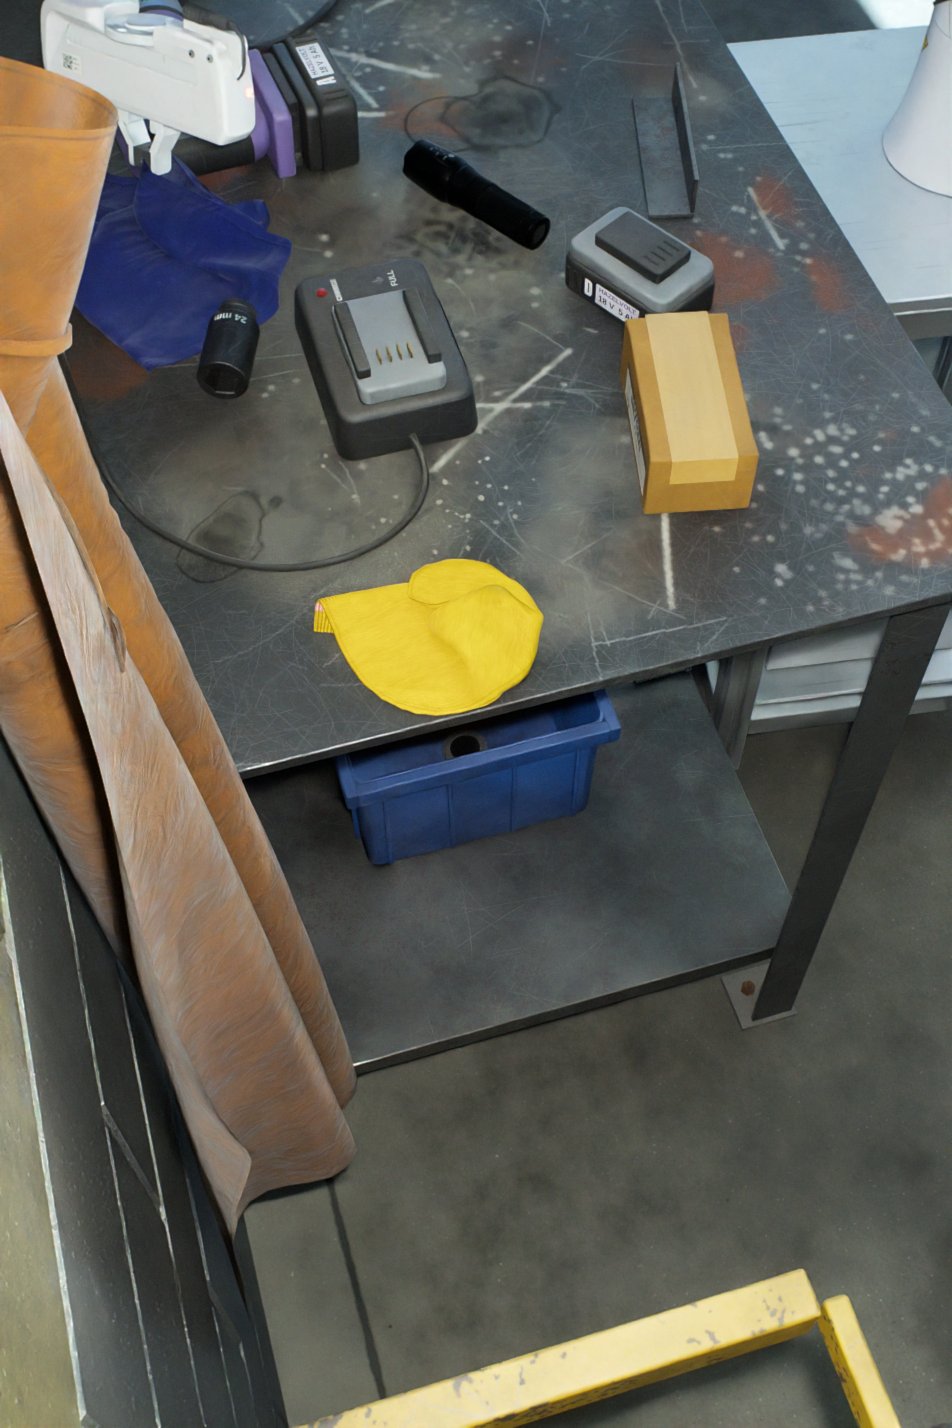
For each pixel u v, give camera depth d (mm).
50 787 792
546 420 1280
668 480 1193
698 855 1857
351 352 1222
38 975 766
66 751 766
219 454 1264
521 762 1714
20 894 773
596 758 1929
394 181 1437
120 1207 854
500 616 1151
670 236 1324
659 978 1776
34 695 723
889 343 1322
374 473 1252
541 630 1169
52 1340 583
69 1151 728
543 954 1793
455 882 1842
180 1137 1284
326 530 1222
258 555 1209
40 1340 562
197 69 1225
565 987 1771
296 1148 1161
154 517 1230
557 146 1461
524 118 1482
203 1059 948
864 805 1539
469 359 1317
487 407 1288
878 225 1511
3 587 652
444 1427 760
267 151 1443
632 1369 773
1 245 540
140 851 714
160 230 1365
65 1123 736
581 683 1144
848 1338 779
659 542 1212
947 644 2062
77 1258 679
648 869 1848
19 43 1551
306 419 1283
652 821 1882
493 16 1567
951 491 1236
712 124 1475
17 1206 581
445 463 1257
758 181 1432
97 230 1369
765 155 1451
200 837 777
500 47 1539
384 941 1803
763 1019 1954
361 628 1166
